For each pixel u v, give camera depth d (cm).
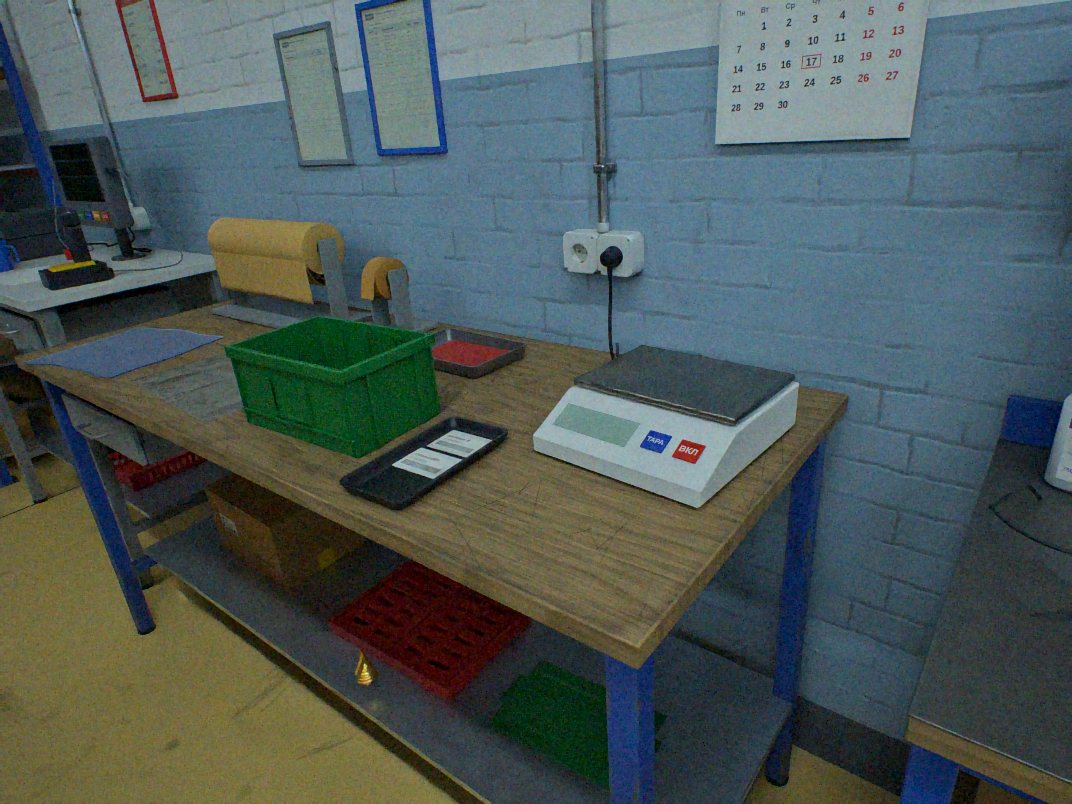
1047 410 97.9
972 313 102.1
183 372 148.6
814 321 117.2
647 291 135.8
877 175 103.4
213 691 181.7
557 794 120.6
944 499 114.2
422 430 111.8
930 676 63.1
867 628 131.9
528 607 72.2
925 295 105.1
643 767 76.6
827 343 117.2
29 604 222.5
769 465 93.0
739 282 123.2
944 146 96.9
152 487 238.8
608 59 123.6
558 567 75.7
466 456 100.8
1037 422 99.2
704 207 122.3
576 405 101.0
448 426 110.6
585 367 133.3
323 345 129.1
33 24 265.8
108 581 231.0
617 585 72.1
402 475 97.5
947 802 63.8
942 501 114.6
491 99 142.9
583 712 135.9
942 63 93.7
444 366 135.4
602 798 119.2
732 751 125.9
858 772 145.5
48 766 163.5
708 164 119.0
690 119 118.2
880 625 129.9
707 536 79.0
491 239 156.8
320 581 182.3
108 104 250.5
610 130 128.4
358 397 101.6
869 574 127.6
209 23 194.6
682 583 71.7
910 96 96.3
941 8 91.7
